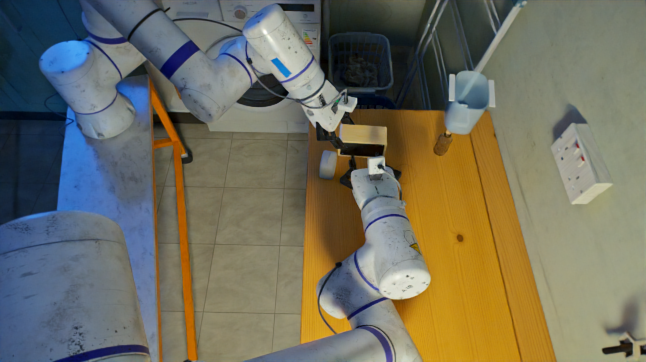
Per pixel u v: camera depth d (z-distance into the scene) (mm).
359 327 708
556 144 847
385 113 1250
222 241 1811
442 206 1079
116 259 386
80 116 1292
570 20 861
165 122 1731
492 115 1241
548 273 923
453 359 879
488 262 997
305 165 2034
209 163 2034
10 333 306
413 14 2152
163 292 1687
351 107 899
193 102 842
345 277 793
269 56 827
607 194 740
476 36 1384
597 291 760
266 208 1902
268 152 2074
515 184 1087
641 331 656
